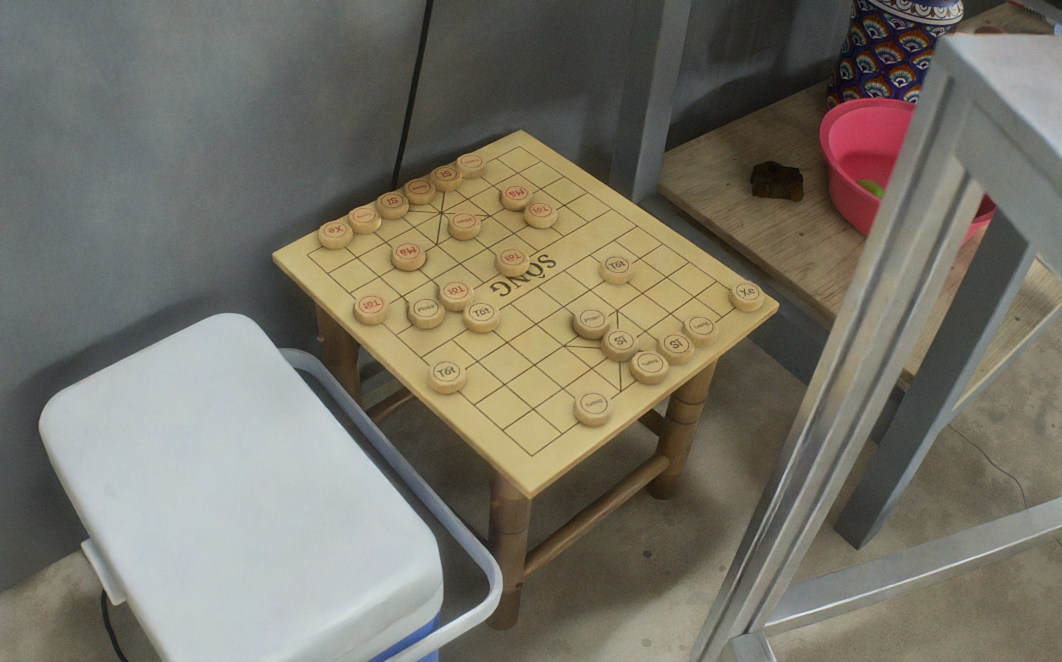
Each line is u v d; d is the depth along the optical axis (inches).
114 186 32.15
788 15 53.40
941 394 36.76
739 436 49.44
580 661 40.49
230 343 34.80
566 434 32.13
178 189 34.17
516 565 37.31
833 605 36.96
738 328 35.97
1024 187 17.51
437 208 39.51
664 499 46.44
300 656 27.41
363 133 38.61
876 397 25.74
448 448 47.80
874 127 49.40
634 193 46.75
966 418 51.14
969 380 39.88
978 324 33.88
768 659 35.19
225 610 27.59
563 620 41.81
